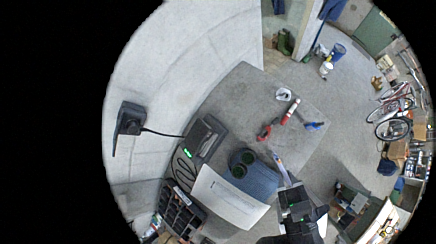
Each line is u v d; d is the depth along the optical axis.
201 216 0.293
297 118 0.376
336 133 1.162
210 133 0.284
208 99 0.381
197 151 0.270
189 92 0.283
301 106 0.381
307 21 0.581
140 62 0.070
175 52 0.139
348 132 1.165
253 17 0.226
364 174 1.105
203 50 0.211
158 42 0.080
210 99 0.381
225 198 0.338
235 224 0.328
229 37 0.244
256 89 0.386
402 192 0.833
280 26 0.953
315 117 0.378
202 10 0.098
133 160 0.142
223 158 0.359
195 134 0.268
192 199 0.336
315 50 1.202
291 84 1.215
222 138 0.343
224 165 0.357
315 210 0.175
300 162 0.361
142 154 0.182
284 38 0.998
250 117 0.375
